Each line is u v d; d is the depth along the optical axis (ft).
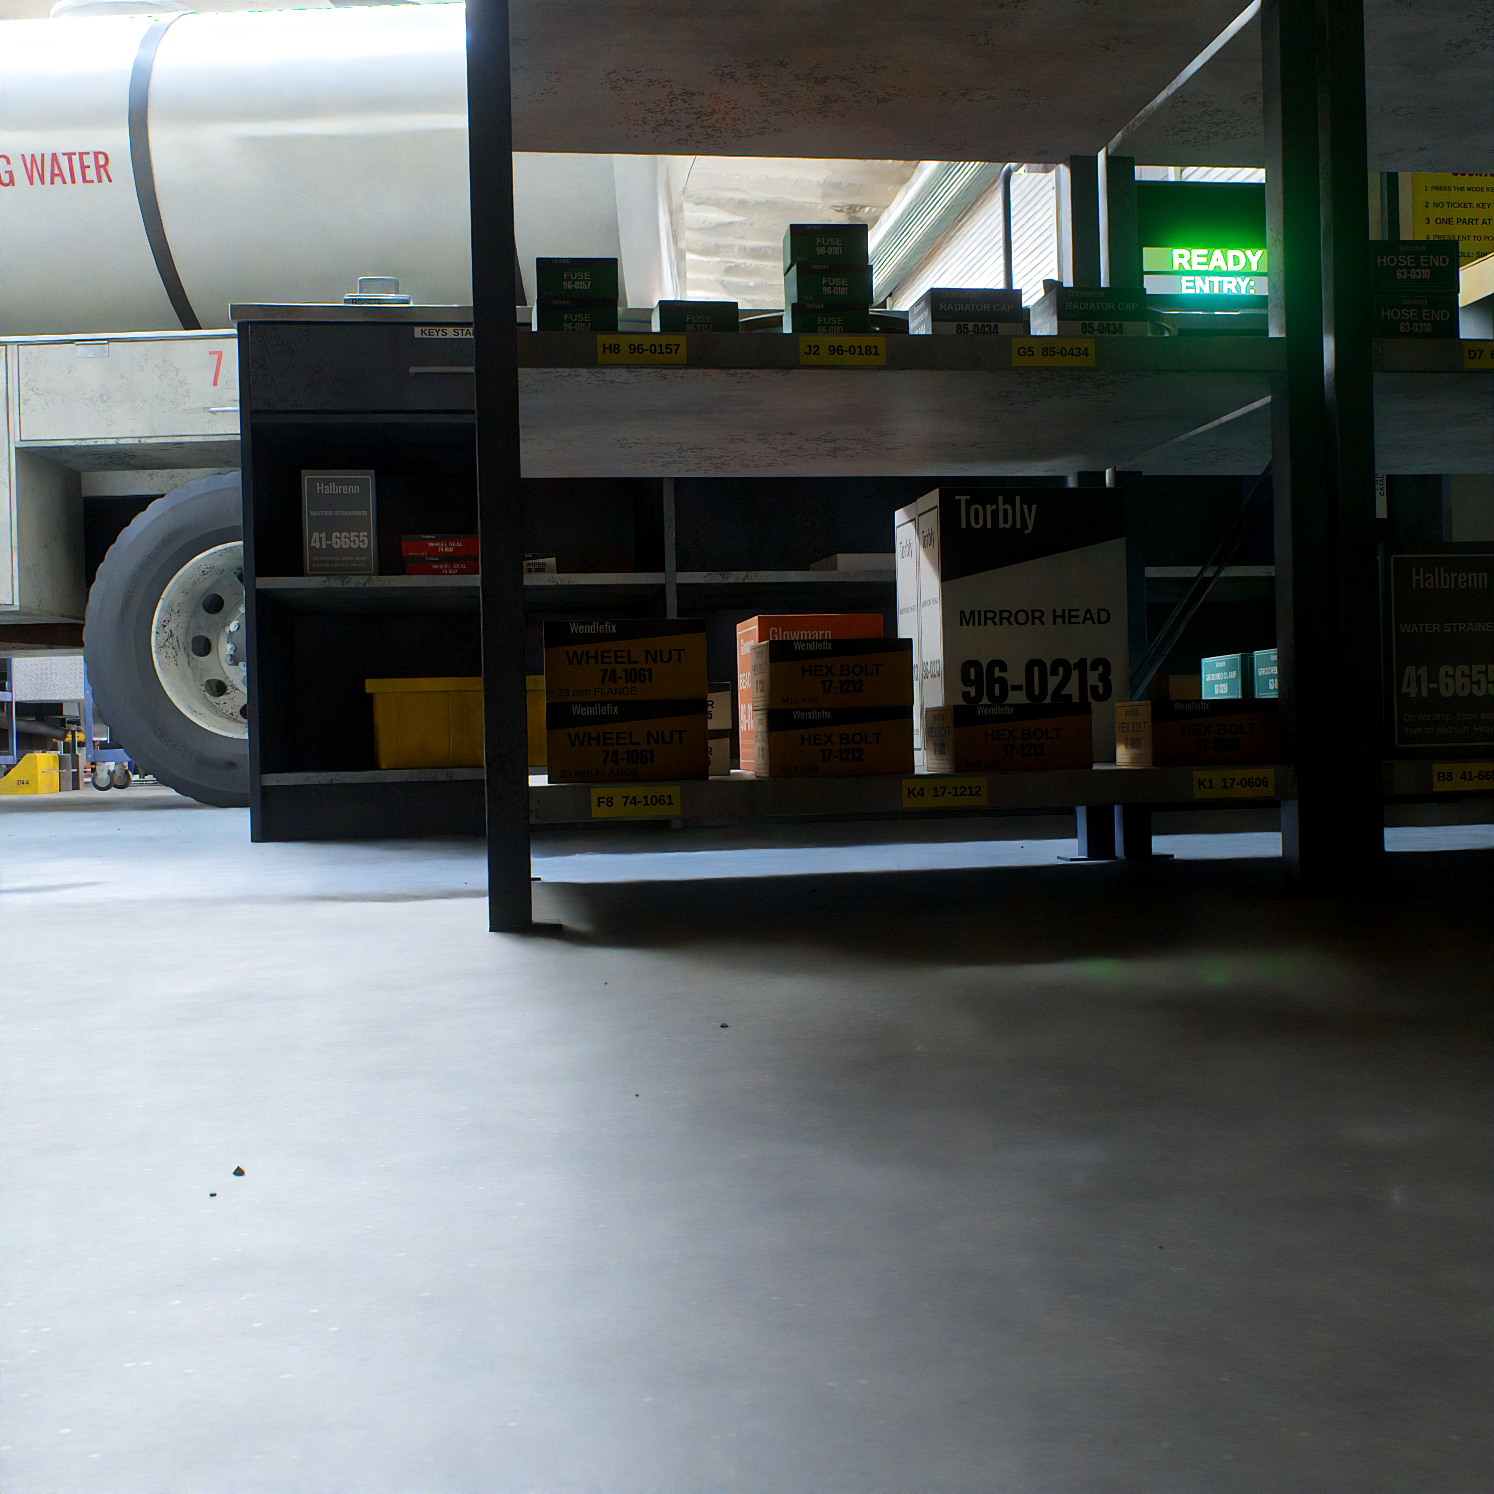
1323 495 5.198
